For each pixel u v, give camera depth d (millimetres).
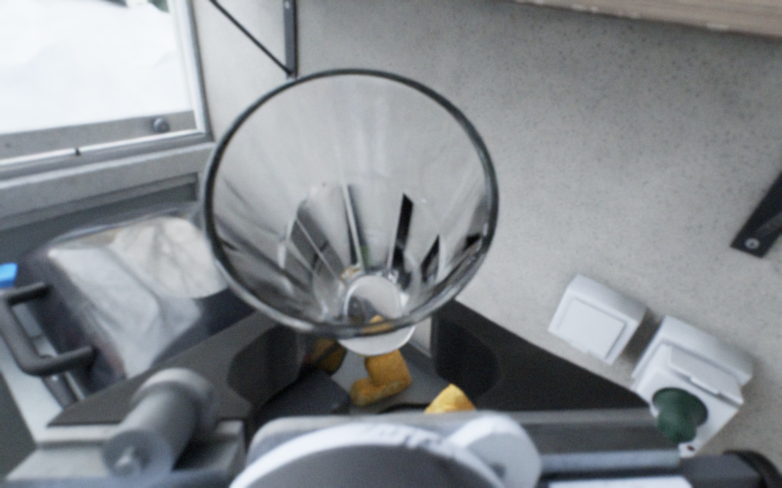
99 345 397
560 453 83
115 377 374
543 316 483
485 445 66
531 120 405
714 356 350
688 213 349
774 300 333
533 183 429
